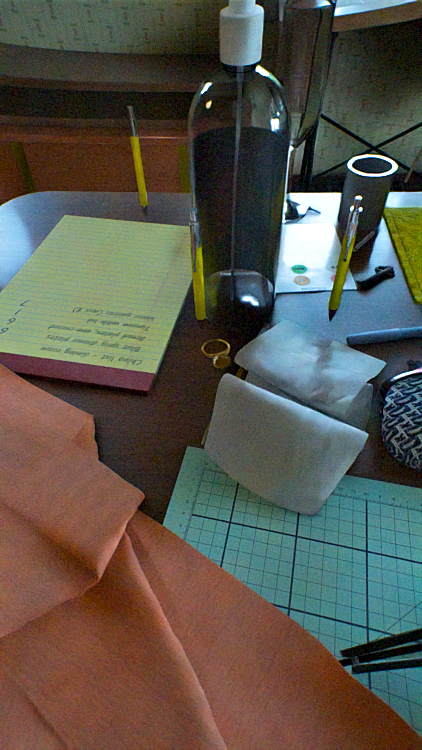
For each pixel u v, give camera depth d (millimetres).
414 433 350
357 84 1829
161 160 1636
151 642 284
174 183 1695
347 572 316
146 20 1735
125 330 484
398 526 337
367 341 463
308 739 260
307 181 1725
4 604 303
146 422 410
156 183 1700
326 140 1980
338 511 346
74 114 1642
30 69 1597
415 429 352
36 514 347
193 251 406
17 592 309
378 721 261
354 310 505
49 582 312
